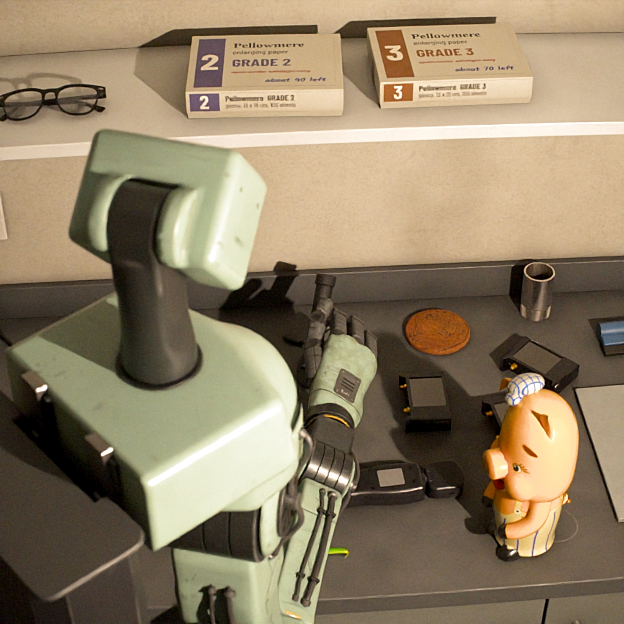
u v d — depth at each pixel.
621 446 1.954
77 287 2.164
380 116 1.775
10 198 2.070
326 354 1.892
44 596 0.970
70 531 1.017
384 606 1.780
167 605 1.758
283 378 1.151
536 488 1.707
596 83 1.840
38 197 2.072
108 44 1.919
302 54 1.819
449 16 1.925
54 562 0.993
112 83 1.848
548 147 2.073
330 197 2.107
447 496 1.887
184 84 1.842
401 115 1.777
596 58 1.892
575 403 2.035
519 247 2.189
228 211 1.010
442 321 2.163
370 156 2.065
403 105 1.788
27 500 1.040
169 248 0.990
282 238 2.150
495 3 1.916
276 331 2.166
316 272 2.180
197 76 1.778
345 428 1.827
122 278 1.021
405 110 1.786
